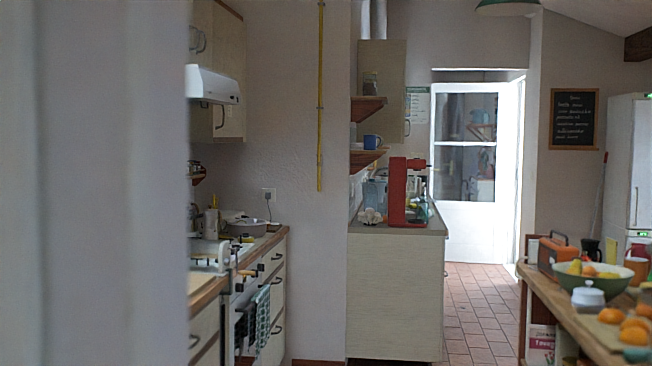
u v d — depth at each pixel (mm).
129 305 807
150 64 877
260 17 3713
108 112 791
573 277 1970
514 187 7119
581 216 5471
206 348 2231
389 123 4267
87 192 802
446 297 5658
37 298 800
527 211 5835
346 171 3724
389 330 3767
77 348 820
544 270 2379
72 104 795
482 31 5931
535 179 5524
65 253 812
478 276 6530
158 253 922
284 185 3774
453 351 4233
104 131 793
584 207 5463
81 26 786
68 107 796
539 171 5484
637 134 4714
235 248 2445
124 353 813
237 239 3164
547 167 5473
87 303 814
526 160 5932
